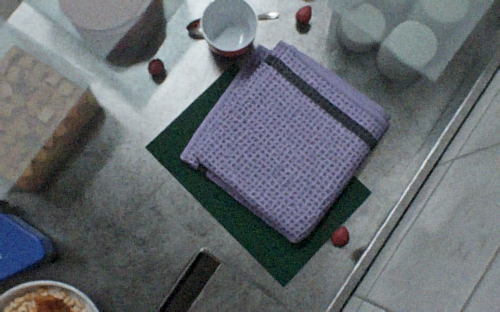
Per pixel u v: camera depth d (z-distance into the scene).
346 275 0.570
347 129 0.631
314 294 0.612
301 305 0.609
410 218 0.551
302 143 0.624
